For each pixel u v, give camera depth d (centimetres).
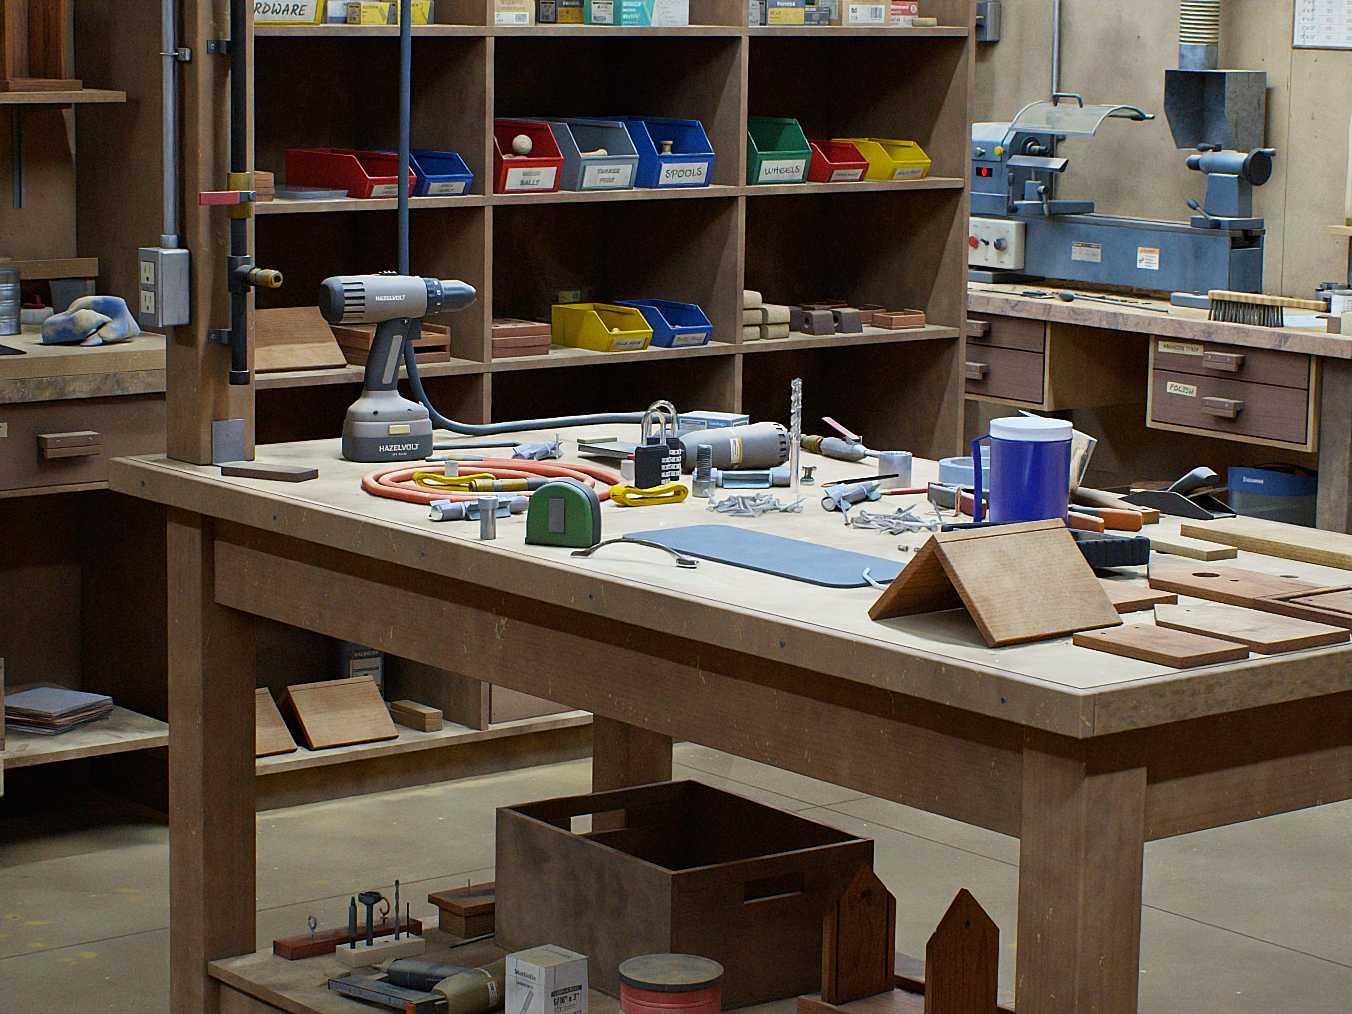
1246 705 339.0
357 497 435.0
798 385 442.2
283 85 650.1
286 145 652.2
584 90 695.0
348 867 585.0
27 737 590.0
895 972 459.3
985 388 853.1
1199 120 863.2
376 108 655.1
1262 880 586.5
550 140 643.1
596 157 645.4
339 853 594.1
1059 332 836.3
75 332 579.3
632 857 451.6
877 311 717.2
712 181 673.8
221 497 443.6
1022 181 874.7
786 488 448.5
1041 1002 340.5
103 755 636.0
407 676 663.3
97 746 585.1
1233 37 858.3
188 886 471.0
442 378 645.5
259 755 620.0
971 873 587.9
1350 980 528.9
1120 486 858.4
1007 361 846.1
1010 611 347.7
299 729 644.4
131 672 625.1
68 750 581.6
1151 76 881.1
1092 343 844.1
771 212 730.6
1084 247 853.7
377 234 658.5
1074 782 334.3
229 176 452.7
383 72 652.2
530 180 637.7
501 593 410.6
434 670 655.9
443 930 487.1
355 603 435.9
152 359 578.4
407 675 663.3
